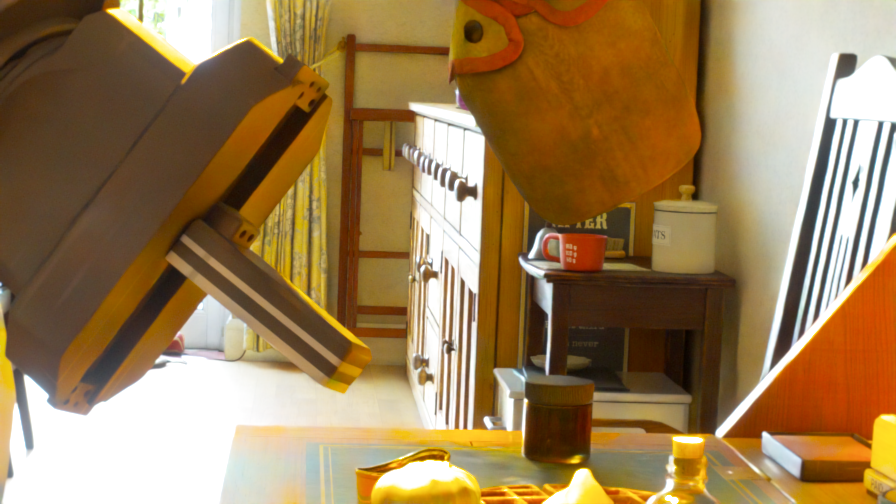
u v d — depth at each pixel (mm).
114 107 551
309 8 6705
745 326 3666
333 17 6853
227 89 539
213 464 5042
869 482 1280
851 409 1492
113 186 543
